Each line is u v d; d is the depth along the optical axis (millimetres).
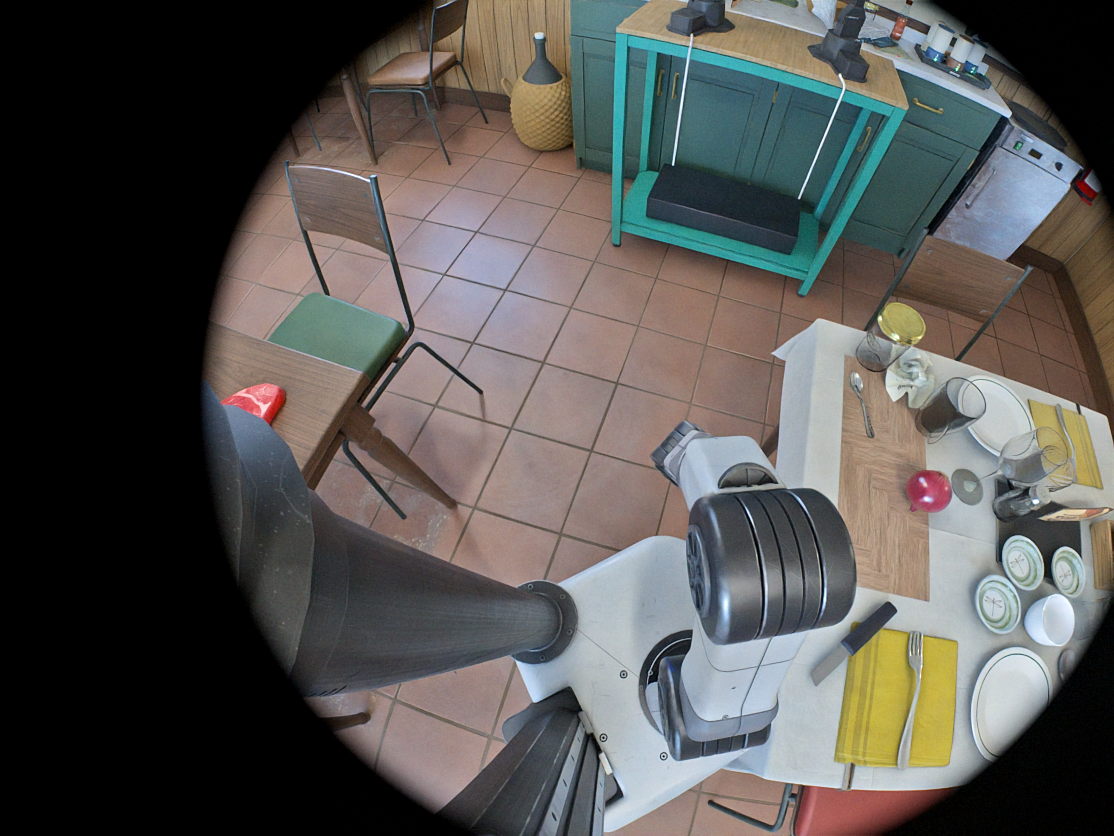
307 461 596
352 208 906
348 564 82
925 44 1487
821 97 1630
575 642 436
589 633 443
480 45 2112
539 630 323
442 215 1930
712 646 213
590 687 417
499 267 1810
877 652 575
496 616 201
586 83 1801
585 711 405
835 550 181
